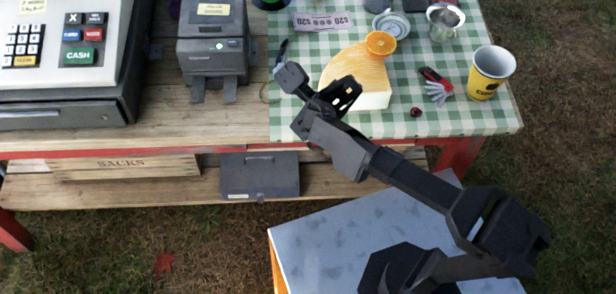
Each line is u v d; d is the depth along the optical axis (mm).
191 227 1767
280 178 1561
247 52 1169
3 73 996
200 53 1065
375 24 1262
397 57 1224
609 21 2395
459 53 1235
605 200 1861
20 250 1684
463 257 831
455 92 1167
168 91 1149
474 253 670
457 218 683
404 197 1183
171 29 1257
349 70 1114
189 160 1575
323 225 1139
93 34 1020
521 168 1932
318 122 796
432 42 1254
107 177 1637
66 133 1080
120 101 1022
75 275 1654
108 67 1008
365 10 1311
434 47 1244
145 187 1631
